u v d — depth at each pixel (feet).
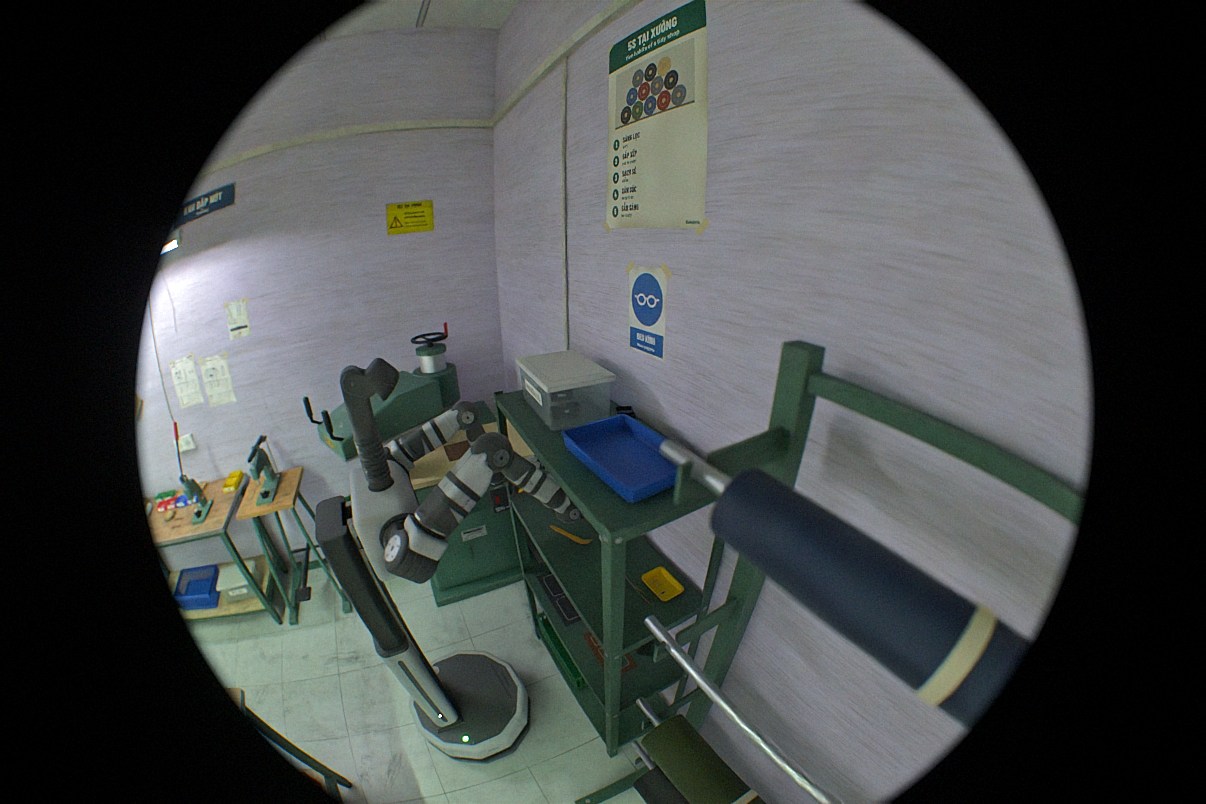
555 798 3.463
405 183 5.690
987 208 0.992
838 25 1.141
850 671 2.037
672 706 2.806
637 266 3.303
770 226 2.064
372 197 5.475
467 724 3.830
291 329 5.490
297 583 6.168
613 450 3.141
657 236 2.979
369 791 2.887
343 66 3.971
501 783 3.588
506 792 3.465
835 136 1.514
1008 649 0.514
